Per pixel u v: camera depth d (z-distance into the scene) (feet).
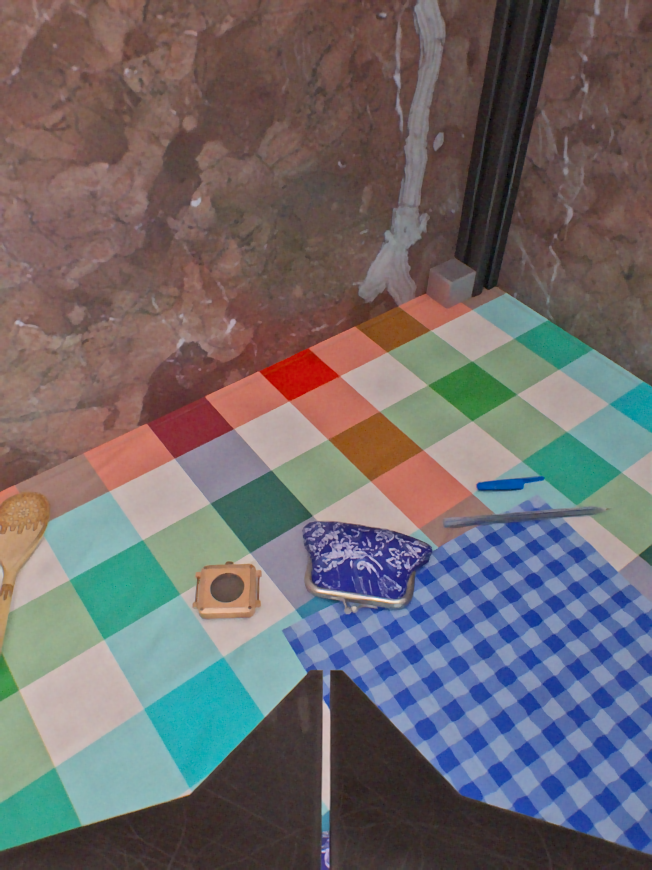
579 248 2.335
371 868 0.252
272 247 2.074
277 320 2.272
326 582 1.764
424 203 2.373
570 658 1.668
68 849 0.260
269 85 1.751
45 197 1.574
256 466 2.074
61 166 1.555
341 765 0.321
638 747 1.533
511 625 1.730
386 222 2.313
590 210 2.237
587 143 2.143
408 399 2.282
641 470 2.088
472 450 2.132
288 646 1.686
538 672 1.645
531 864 0.254
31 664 1.644
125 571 1.821
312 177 2.009
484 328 2.544
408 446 2.139
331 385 2.322
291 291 2.232
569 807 1.448
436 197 2.392
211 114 1.701
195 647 1.680
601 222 2.224
